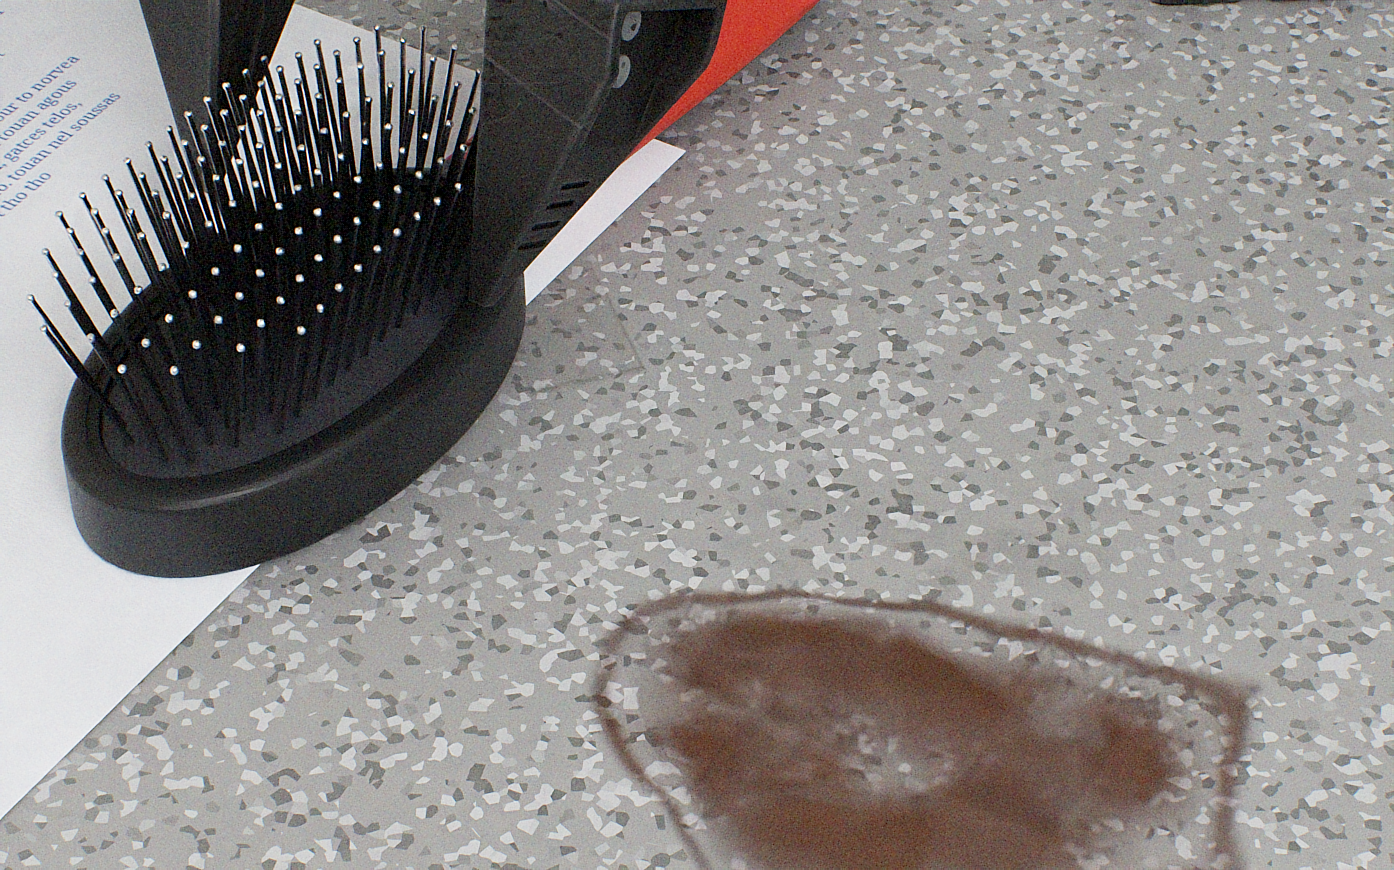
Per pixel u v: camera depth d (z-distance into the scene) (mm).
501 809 534
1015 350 614
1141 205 646
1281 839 527
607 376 610
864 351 615
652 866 525
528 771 540
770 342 617
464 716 549
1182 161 656
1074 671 555
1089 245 637
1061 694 551
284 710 550
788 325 620
